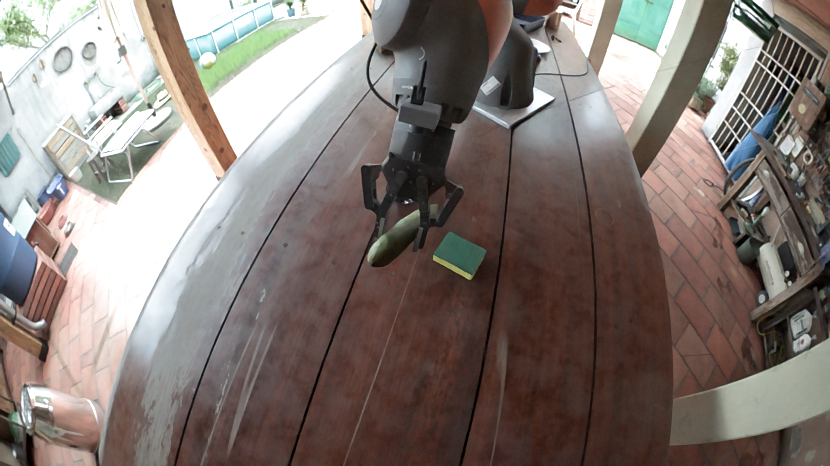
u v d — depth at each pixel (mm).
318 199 616
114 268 1303
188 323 440
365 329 462
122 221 1536
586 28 4424
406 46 270
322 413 380
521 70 730
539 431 368
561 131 785
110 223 1523
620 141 785
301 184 642
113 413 292
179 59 955
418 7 228
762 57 1191
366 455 348
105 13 989
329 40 3229
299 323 462
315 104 841
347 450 350
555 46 1257
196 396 365
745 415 365
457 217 593
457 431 373
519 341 454
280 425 362
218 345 425
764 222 1456
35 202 1390
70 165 1842
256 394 386
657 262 538
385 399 399
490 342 454
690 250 1485
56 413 370
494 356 440
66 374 772
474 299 496
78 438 446
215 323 447
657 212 1660
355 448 353
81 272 1243
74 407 534
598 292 501
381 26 256
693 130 2454
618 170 702
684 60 924
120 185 1776
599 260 541
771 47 1019
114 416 289
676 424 650
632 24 4186
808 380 182
